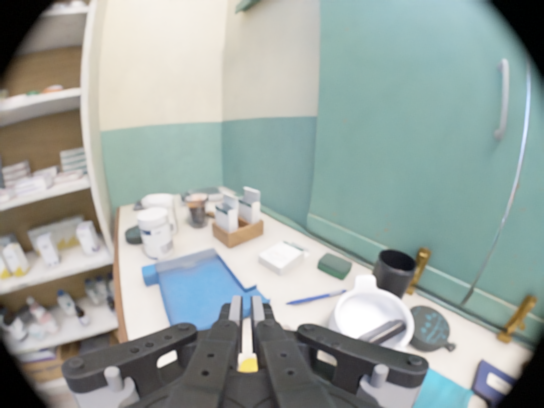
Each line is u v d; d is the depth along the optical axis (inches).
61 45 13.67
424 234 13.18
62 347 20.82
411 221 13.96
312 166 23.01
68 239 22.48
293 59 20.86
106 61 20.46
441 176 11.37
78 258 20.81
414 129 12.19
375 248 16.82
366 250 17.63
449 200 11.17
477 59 6.70
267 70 24.82
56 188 15.45
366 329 10.66
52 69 14.70
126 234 19.72
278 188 28.74
